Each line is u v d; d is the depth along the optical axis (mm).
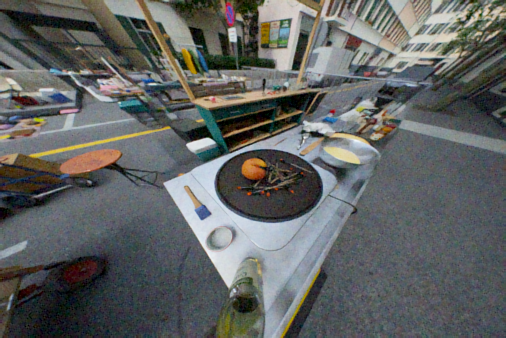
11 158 944
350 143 536
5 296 492
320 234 318
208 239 281
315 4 1200
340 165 448
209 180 336
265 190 299
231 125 1662
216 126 1244
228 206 265
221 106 1072
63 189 1209
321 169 391
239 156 401
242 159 389
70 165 782
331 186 338
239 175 335
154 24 703
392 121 740
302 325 582
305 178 337
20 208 981
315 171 355
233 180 320
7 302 469
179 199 381
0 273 522
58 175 1093
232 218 258
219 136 1440
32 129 2031
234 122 1742
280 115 2060
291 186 313
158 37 747
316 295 657
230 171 345
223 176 329
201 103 1083
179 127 1617
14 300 483
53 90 2714
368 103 1612
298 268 261
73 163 797
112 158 852
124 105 1763
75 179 1144
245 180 322
